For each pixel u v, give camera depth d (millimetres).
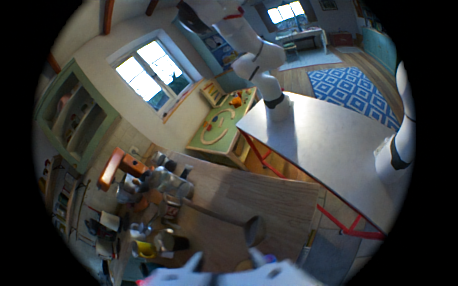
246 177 326
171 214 336
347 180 218
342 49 1459
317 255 336
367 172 166
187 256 216
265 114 685
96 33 338
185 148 1395
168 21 1011
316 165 335
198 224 292
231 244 205
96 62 498
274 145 513
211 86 1582
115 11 309
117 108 779
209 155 1698
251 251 74
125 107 843
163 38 1124
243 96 1410
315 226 537
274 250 149
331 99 1134
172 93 1428
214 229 258
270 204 234
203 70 1580
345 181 222
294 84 1828
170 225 323
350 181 207
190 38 1271
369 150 191
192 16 162
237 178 341
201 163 485
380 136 160
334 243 314
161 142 1157
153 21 851
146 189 369
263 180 289
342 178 236
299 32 1815
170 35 1095
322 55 1844
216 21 199
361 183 169
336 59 1447
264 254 152
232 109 1323
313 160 354
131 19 615
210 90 1537
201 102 1578
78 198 345
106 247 286
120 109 804
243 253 175
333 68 1394
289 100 592
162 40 1158
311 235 174
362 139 233
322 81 1417
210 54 1428
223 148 997
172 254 223
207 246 225
